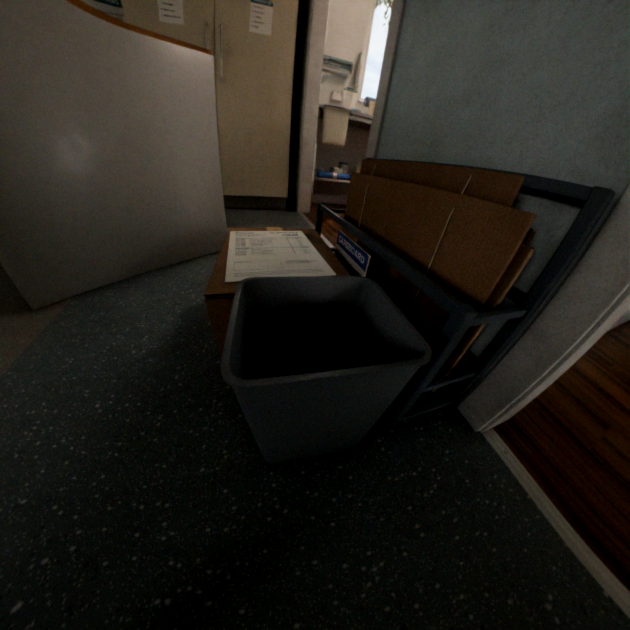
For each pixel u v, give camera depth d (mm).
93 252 604
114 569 185
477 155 362
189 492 275
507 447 373
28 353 401
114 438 312
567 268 256
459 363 439
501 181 256
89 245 588
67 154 451
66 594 166
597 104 192
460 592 204
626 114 173
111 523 220
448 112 402
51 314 519
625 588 207
